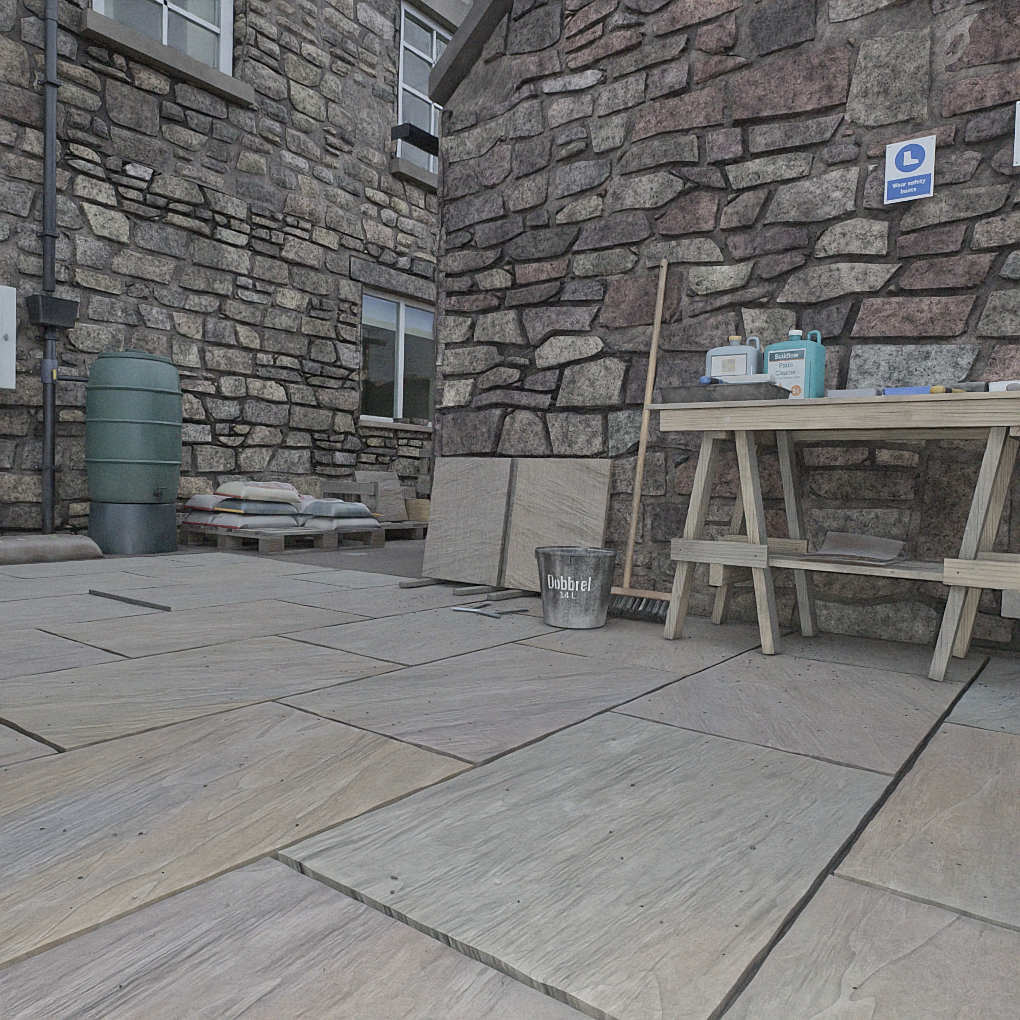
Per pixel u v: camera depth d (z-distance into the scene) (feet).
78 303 15.904
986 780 4.741
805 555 8.835
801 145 9.689
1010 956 2.945
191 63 17.981
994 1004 2.663
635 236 10.989
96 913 3.054
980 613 8.565
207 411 19.060
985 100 8.493
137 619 9.039
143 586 11.581
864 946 2.979
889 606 9.123
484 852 3.647
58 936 2.897
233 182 19.350
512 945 2.920
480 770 4.676
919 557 8.900
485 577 12.106
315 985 2.669
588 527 11.147
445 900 3.229
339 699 6.051
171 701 5.872
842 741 5.388
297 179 20.836
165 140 17.958
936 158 8.813
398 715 5.695
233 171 19.344
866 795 4.458
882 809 4.280
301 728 5.337
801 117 9.709
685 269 10.644
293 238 20.716
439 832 3.829
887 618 9.138
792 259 9.729
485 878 3.412
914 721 5.919
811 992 2.692
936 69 8.809
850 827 4.031
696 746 5.209
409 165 23.569
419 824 3.910
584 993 2.659
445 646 8.087
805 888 3.401
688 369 10.578
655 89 10.801
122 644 7.721
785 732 5.556
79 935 2.948
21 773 4.413
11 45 15.350
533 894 3.289
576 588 9.115
